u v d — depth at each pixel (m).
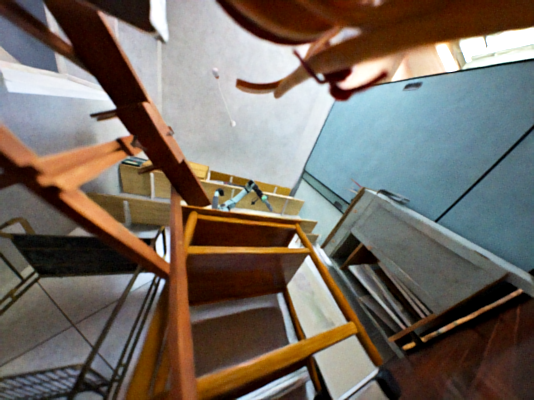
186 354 0.240
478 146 0.752
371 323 1.068
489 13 0.081
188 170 0.603
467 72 0.825
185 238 0.499
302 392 0.617
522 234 0.600
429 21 0.104
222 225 0.725
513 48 1.773
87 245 0.550
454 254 0.597
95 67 0.378
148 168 0.513
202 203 0.707
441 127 0.901
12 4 0.218
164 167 0.517
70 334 0.524
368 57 0.161
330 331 0.425
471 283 0.541
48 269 0.550
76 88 1.173
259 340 0.741
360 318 1.072
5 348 0.437
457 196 0.797
